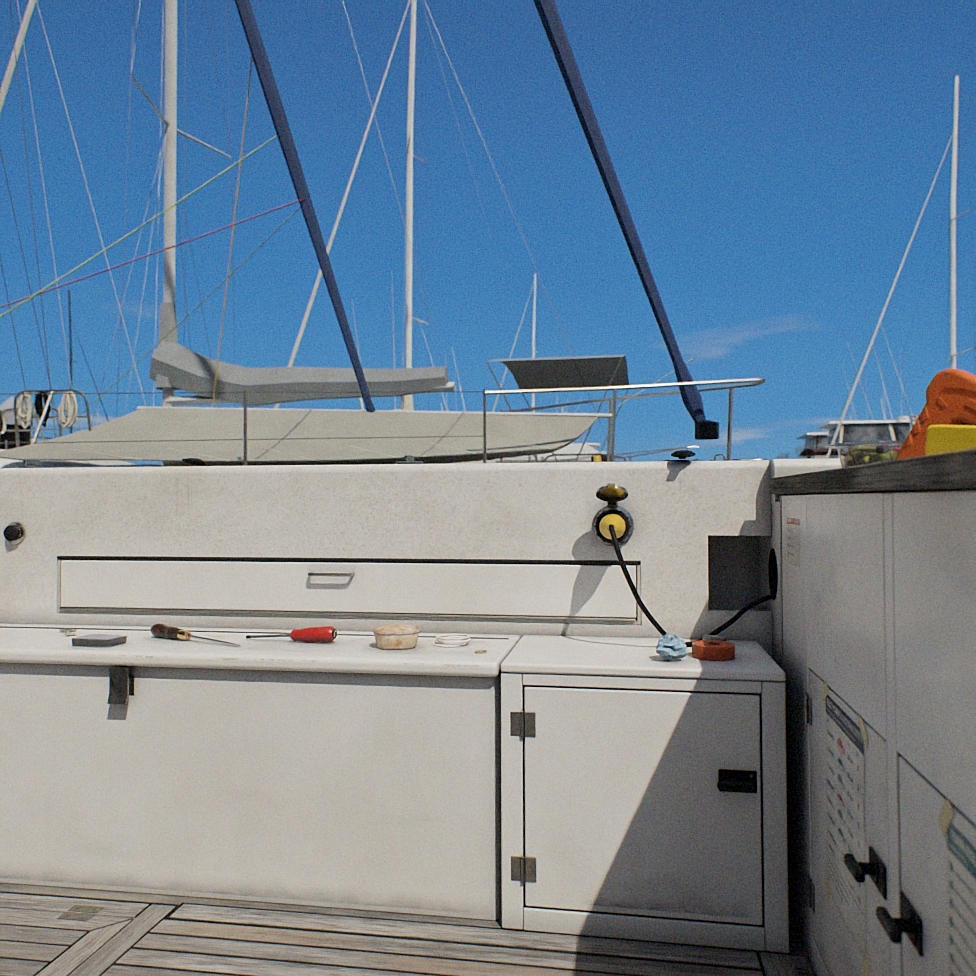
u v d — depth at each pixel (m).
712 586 1.954
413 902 1.558
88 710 1.674
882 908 0.907
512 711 1.509
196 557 1.959
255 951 1.437
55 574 2.019
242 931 1.503
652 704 1.469
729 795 1.445
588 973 1.366
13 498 2.041
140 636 1.822
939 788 0.805
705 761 1.452
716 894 1.446
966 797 0.741
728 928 1.441
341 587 1.899
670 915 1.458
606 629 1.799
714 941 1.444
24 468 2.051
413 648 1.659
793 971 1.373
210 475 1.957
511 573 1.834
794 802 1.522
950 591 0.772
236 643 1.727
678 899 1.456
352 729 1.583
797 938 1.475
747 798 1.440
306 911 1.574
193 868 1.632
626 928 1.469
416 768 1.561
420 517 1.871
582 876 1.484
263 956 1.421
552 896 1.493
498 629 1.838
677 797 1.459
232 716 1.623
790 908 1.573
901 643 0.912
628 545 1.794
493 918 1.533
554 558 1.820
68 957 1.426
